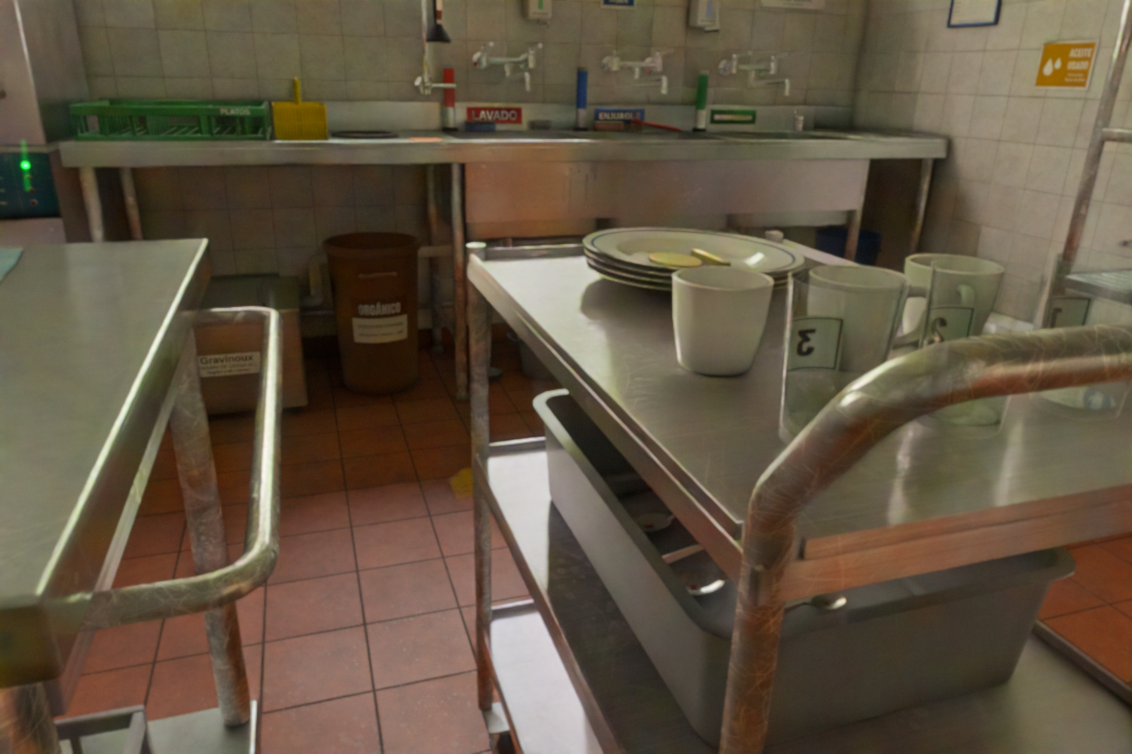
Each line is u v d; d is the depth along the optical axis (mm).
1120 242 2072
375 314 2721
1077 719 675
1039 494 464
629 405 577
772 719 623
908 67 3209
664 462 484
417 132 2871
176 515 2048
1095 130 1969
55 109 2214
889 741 648
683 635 636
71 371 505
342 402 2769
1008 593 652
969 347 300
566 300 843
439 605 1725
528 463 1099
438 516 2071
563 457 909
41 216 2121
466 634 1637
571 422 1010
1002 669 697
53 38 2261
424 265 3200
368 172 3008
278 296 2662
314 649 1585
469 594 1763
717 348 619
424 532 1997
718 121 3354
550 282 915
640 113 3237
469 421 2641
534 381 2998
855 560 406
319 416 2653
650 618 706
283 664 1543
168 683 1489
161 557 1871
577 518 891
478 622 1196
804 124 3486
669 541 917
